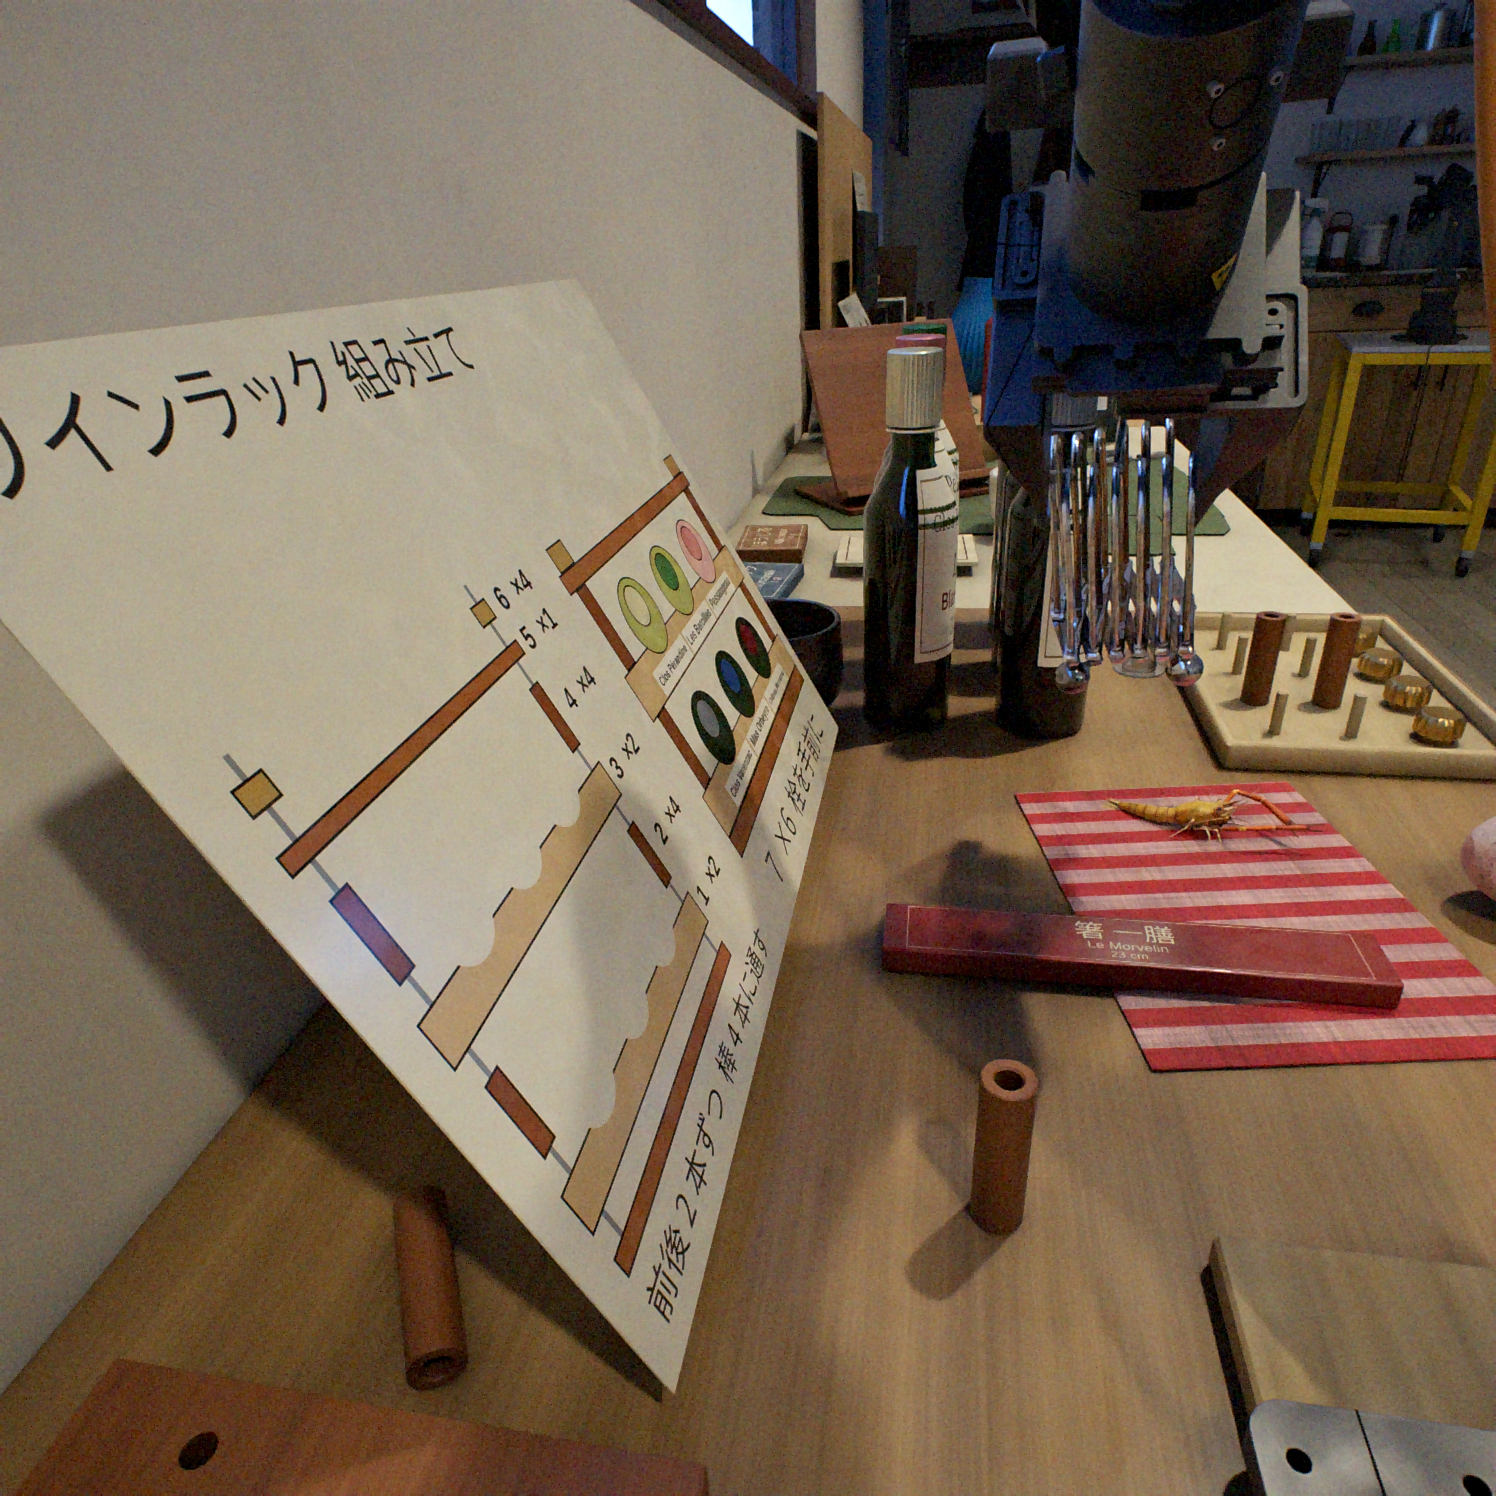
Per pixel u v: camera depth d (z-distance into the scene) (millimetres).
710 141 1114
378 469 319
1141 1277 320
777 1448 280
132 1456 256
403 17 500
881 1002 441
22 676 308
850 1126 380
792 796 521
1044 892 508
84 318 325
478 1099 252
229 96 384
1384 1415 258
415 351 366
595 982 313
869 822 577
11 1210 313
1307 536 3834
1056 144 3706
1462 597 3156
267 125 406
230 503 257
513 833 306
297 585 267
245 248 396
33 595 201
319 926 230
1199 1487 266
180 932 378
